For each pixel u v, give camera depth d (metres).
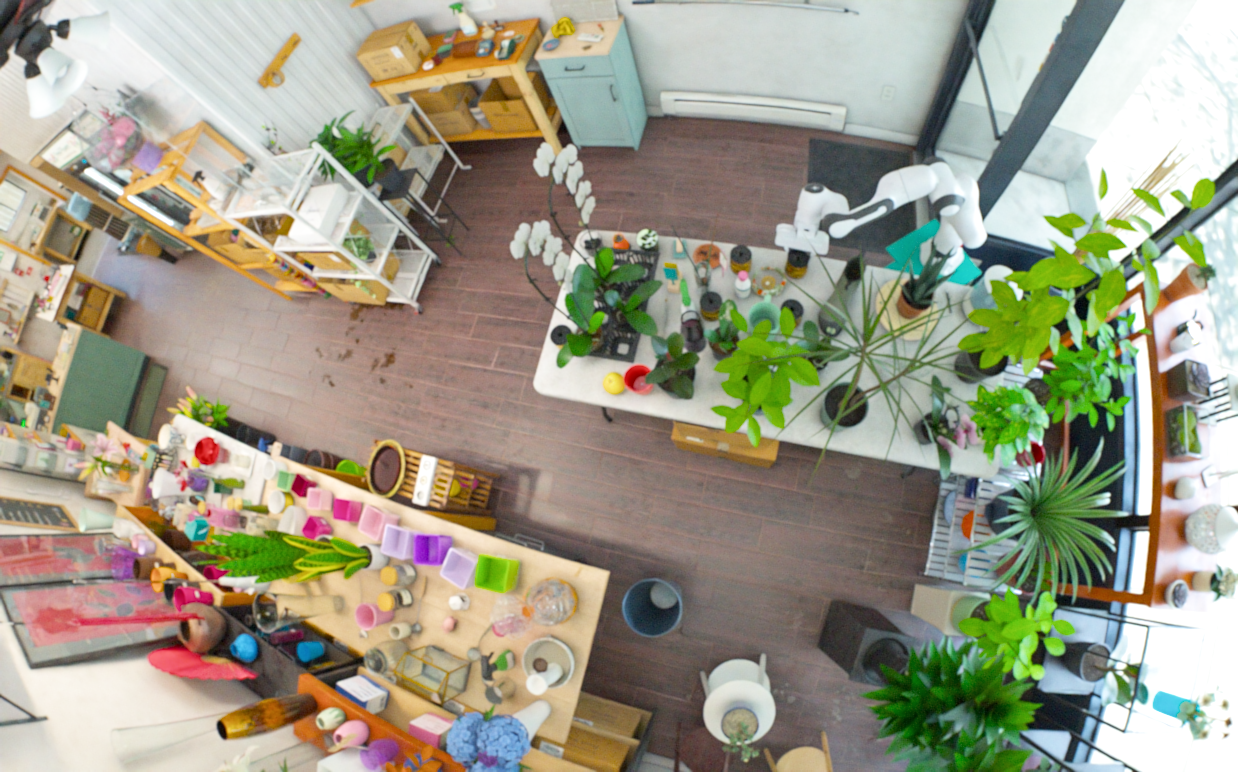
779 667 2.095
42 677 0.870
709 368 1.788
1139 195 0.589
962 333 1.596
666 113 3.048
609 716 1.998
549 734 1.556
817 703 2.003
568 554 2.336
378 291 2.906
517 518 2.577
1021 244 1.858
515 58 2.308
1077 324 0.953
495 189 3.217
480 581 1.679
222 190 2.259
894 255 1.918
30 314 4.271
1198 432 0.917
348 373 3.105
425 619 1.771
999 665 0.857
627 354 1.869
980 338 1.339
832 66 2.273
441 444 2.793
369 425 2.952
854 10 1.871
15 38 0.500
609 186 3.000
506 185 3.203
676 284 1.857
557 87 2.555
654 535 2.399
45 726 0.712
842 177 2.655
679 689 2.170
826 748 1.782
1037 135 1.258
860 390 1.492
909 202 2.523
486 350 2.883
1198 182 0.489
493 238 3.097
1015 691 0.729
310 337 3.294
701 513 2.376
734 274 1.860
